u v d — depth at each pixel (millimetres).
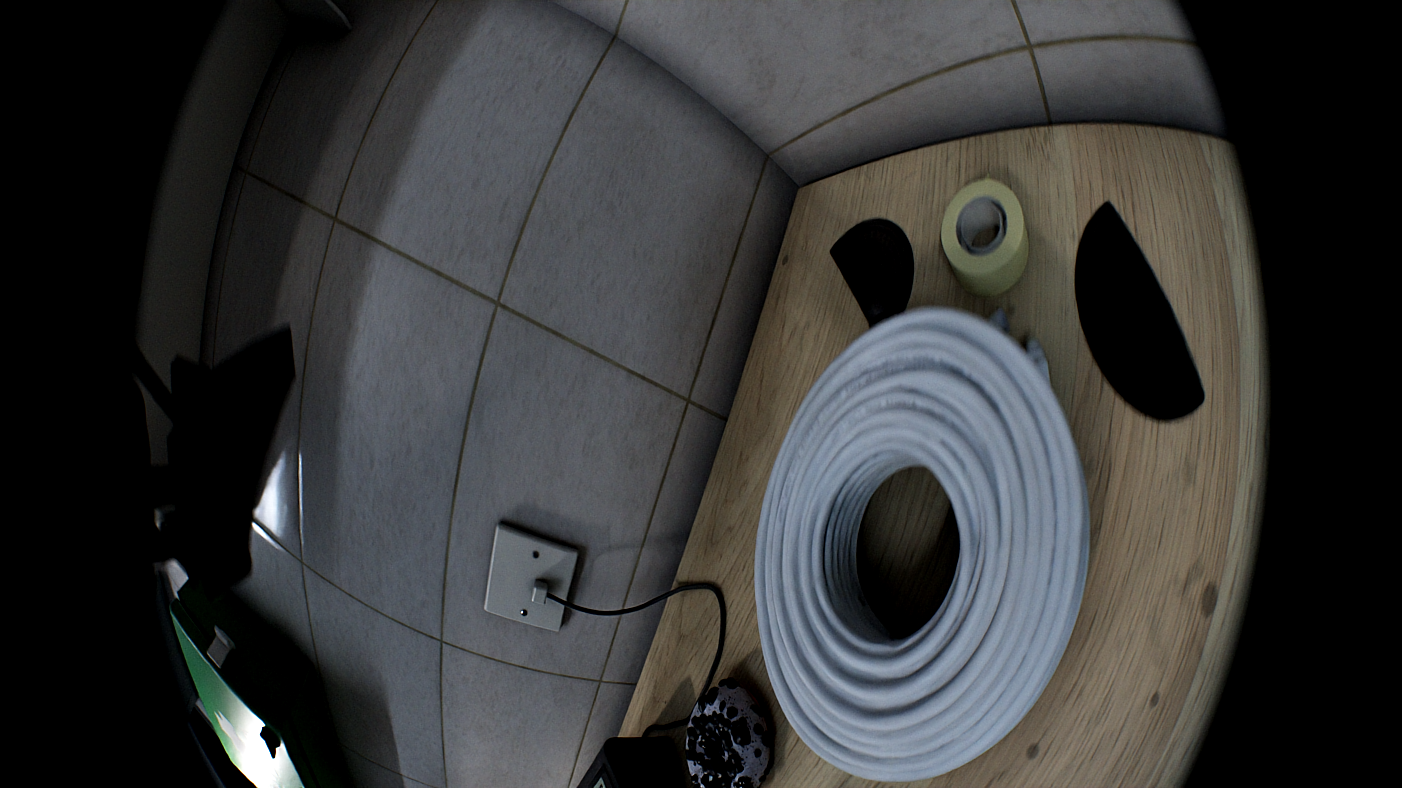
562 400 284
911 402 122
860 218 244
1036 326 108
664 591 360
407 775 223
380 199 178
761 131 304
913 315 124
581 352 285
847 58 180
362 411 196
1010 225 113
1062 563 53
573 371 285
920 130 195
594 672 337
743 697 193
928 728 72
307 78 91
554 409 282
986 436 89
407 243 199
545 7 207
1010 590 65
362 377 193
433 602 245
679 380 330
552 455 286
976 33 99
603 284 284
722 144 310
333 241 158
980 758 74
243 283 91
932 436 111
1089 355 79
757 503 268
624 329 299
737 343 352
